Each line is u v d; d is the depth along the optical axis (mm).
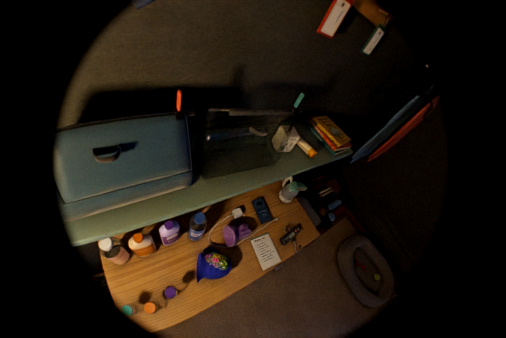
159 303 550
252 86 449
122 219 283
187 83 355
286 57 424
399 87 987
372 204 1875
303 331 1218
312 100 639
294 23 355
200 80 365
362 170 1910
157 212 313
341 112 852
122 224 278
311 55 456
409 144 1477
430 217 1388
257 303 1268
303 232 941
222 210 863
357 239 1767
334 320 1334
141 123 245
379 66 670
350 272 1550
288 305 1324
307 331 1224
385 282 1607
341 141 622
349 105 832
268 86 476
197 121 453
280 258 811
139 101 331
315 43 428
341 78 613
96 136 213
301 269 1554
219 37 311
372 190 1852
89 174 221
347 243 1734
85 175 218
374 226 1889
